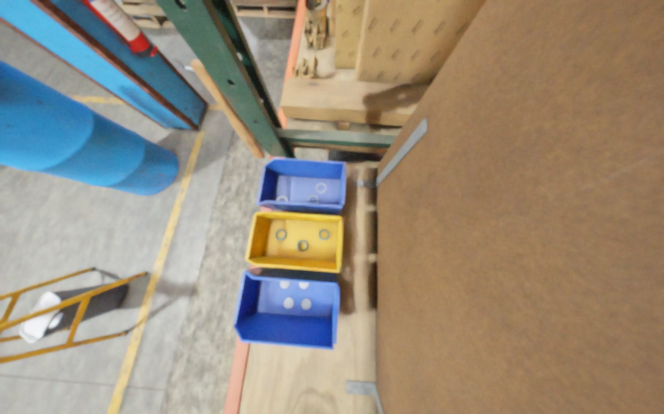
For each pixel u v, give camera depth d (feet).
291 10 6.923
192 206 4.765
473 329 0.506
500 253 0.442
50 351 2.902
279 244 1.634
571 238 0.314
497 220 0.457
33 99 2.591
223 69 0.883
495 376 0.433
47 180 4.961
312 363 1.399
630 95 0.261
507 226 0.430
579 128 0.314
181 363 3.815
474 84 0.569
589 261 0.291
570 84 0.331
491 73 0.507
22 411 3.591
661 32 0.240
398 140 1.238
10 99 2.398
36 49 6.328
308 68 2.050
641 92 0.252
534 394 0.352
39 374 3.758
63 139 2.908
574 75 0.326
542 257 0.355
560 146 0.339
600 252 0.280
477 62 0.563
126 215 4.694
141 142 4.125
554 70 0.357
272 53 6.297
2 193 4.855
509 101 0.448
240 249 4.463
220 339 3.936
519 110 0.421
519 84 0.425
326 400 1.337
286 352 1.419
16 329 3.981
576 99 0.321
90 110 3.314
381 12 1.296
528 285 0.376
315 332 1.235
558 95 0.348
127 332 3.954
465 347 0.530
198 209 4.743
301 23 2.465
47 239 4.521
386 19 1.333
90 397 3.655
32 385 3.707
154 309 4.095
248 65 1.062
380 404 1.192
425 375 0.721
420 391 0.749
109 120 3.644
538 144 0.376
